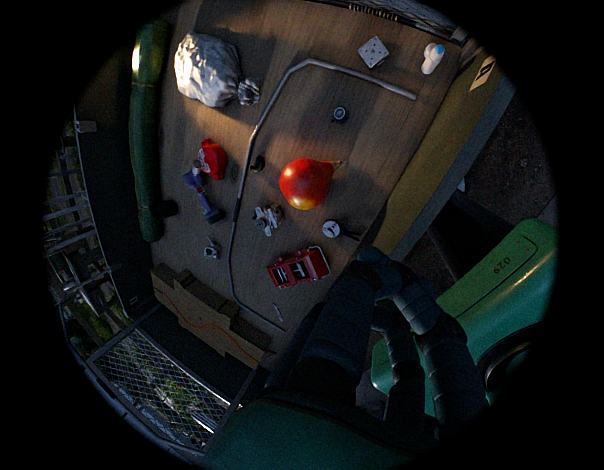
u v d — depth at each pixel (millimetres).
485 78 216
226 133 677
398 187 503
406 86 435
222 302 1082
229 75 520
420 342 81
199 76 514
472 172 850
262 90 569
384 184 557
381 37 404
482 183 849
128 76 636
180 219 976
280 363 75
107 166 750
